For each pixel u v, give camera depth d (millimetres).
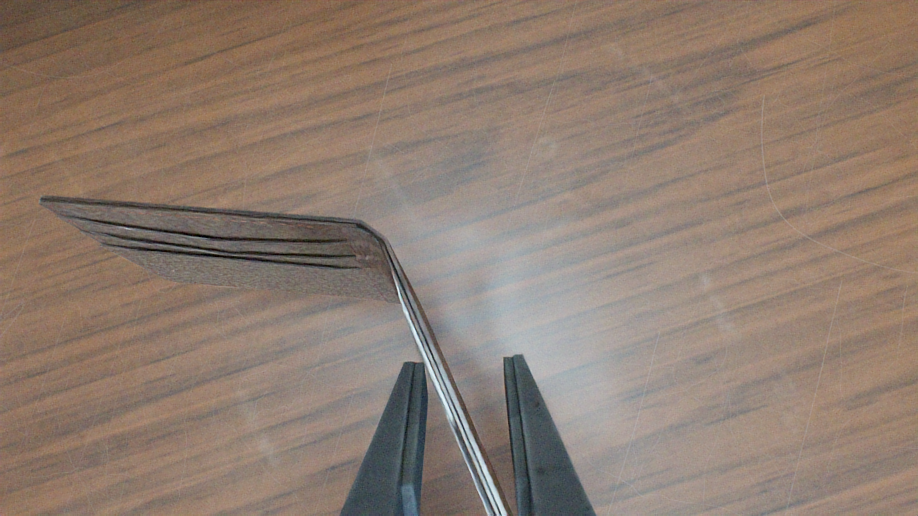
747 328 233
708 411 229
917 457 224
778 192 240
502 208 244
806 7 251
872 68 246
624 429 230
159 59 260
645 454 228
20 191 254
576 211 243
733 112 246
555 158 246
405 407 107
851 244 236
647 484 226
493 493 100
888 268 234
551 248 241
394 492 89
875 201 238
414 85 254
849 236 237
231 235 131
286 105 255
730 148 244
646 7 254
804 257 236
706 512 224
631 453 228
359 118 252
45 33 264
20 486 236
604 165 245
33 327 245
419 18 258
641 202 242
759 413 228
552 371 234
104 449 237
